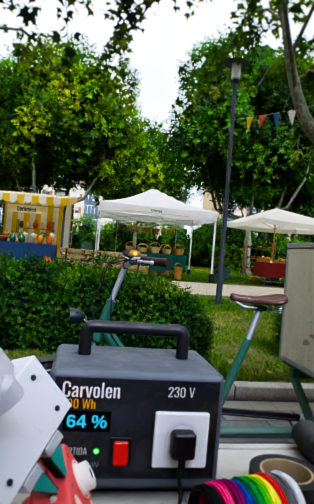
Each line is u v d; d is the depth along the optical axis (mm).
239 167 20221
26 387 411
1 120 19022
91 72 7969
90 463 630
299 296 2331
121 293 4098
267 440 2662
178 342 748
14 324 3882
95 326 721
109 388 635
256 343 5093
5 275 3893
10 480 368
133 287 4207
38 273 3960
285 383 3572
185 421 643
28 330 3933
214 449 660
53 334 3900
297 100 6563
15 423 390
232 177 21743
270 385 3479
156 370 661
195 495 546
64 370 629
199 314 4127
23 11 4828
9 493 366
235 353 4559
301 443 814
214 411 660
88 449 630
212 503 496
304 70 10552
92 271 4374
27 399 408
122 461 625
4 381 328
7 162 20382
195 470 655
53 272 4381
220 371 3724
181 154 20763
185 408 653
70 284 3952
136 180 38170
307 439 801
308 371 2168
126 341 4020
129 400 639
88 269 4219
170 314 4173
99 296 4008
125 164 22259
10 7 6966
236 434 1971
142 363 696
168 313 4091
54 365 648
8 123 19873
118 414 637
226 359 4169
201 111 21719
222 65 9147
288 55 6608
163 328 740
